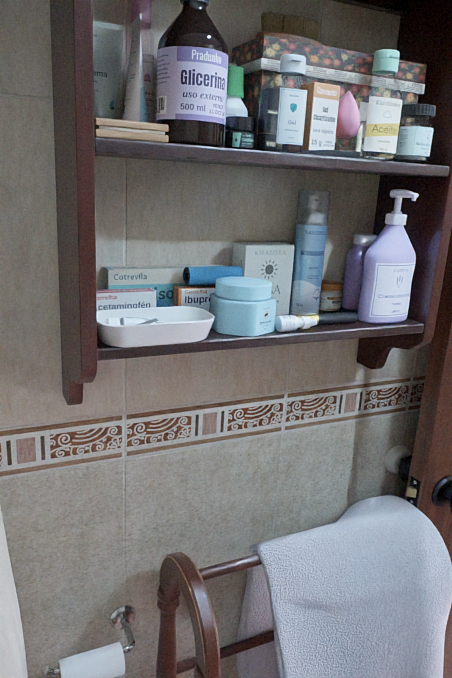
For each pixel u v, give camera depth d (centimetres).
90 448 86.5
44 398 81.1
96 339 65.4
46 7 67.4
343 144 79.6
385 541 97.2
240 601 109.7
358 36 86.1
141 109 66.3
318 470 108.6
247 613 103.1
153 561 97.8
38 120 70.5
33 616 90.7
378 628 94.9
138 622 100.3
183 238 83.3
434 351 97.2
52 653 94.3
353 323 85.5
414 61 86.1
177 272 81.1
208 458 96.6
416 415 116.1
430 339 89.3
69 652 95.7
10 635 80.3
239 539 105.0
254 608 102.5
